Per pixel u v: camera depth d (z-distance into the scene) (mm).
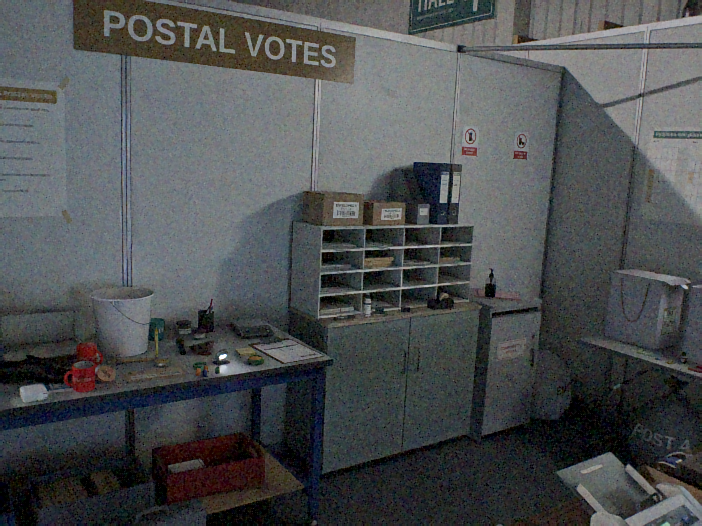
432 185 3683
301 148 3449
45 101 2705
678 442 3501
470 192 4211
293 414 3572
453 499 3261
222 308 3344
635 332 3729
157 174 3036
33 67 2661
